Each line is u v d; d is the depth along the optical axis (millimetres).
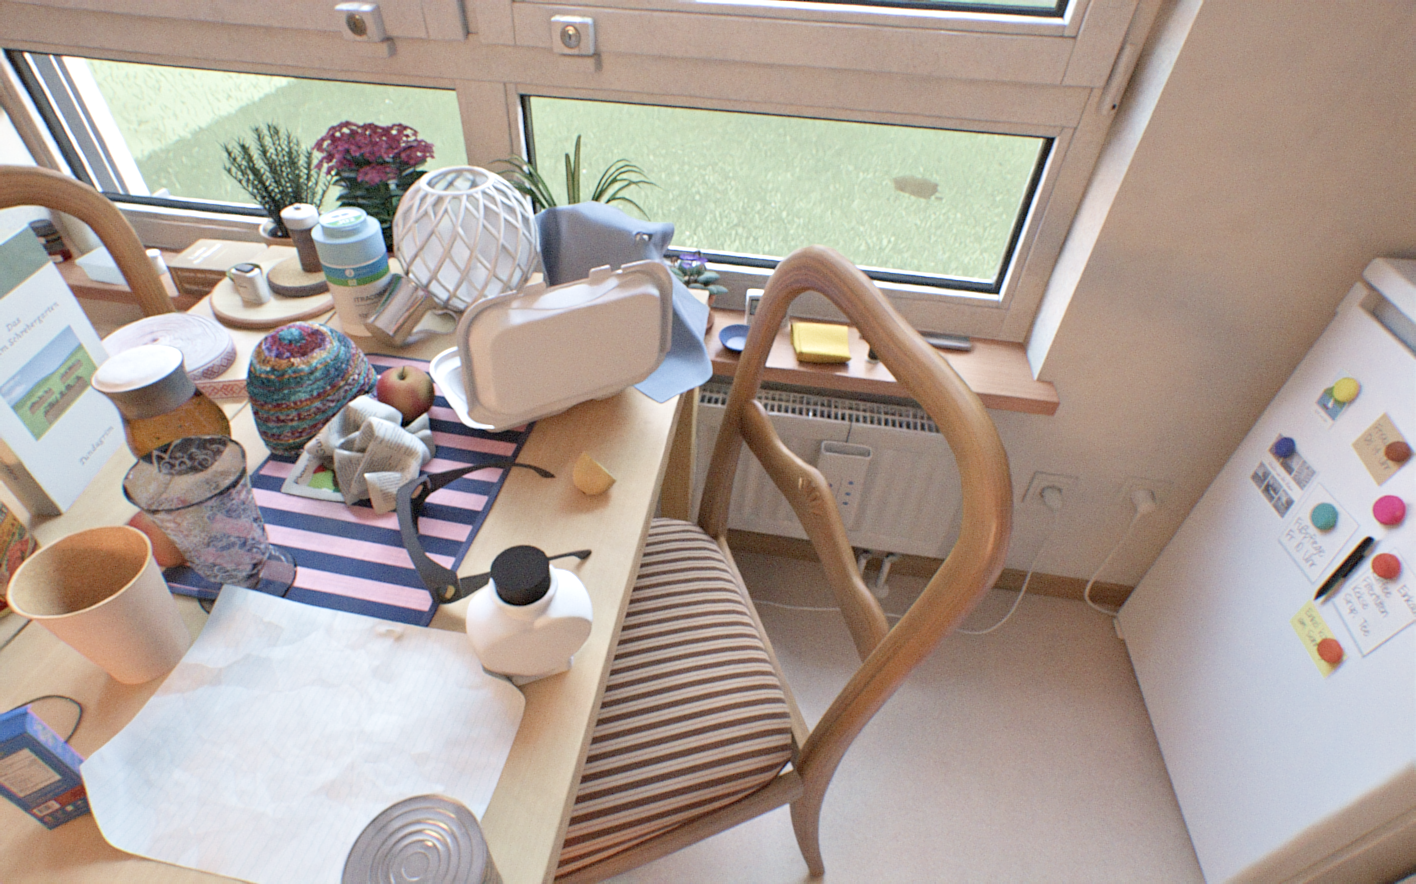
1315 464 1039
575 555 693
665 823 803
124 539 584
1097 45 1023
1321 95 937
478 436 831
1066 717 1399
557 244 1040
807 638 1518
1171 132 990
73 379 747
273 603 650
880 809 1264
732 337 1336
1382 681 893
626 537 729
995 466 586
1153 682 1358
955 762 1329
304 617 646
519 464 769
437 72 1222
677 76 1162
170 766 550
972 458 606
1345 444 992
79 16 1267
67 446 739
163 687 597
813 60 1096
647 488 780
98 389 632
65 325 737
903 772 1313
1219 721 1165
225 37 1245
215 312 996
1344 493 983
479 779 548
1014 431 1354
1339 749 940
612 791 798
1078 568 1557
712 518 1121
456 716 585
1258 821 1059
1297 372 1098
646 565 1012
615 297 742
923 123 1151
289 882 494
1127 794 1293
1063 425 1327
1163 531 1450
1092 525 1471
